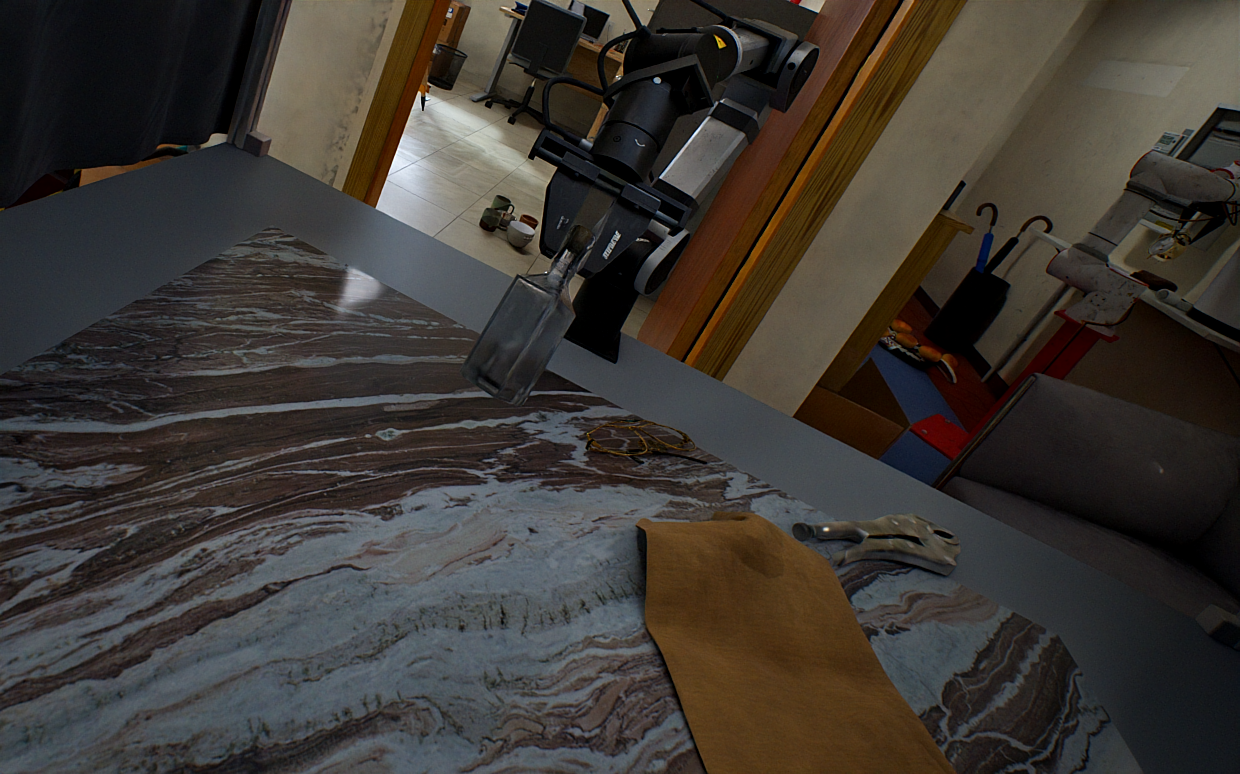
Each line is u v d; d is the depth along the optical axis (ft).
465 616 1.531
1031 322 11.950
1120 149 12.061
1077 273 8.502
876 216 4.704
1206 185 7.767
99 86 2.565
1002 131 15.878
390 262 2.926
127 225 2.457
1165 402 8.921
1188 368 8.840
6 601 1.223
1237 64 10.440
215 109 3.294
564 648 1.546
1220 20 11.220
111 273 2.179
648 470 2.258
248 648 1.302
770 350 5.183
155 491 1.534
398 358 2.324
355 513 1.680
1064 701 1.971
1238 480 5.174
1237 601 4.578
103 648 1.212
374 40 5.736
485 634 1.508
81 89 2.524
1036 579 2.506
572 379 2.606
